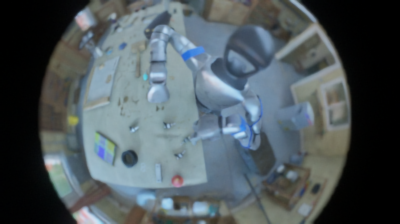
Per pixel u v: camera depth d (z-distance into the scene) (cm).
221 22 182.7
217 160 137.1
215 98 36.9
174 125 51.8
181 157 50.1
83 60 98.5
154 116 51.0
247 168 141.3
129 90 50.7
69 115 84.7
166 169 48.2
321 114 85.5
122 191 108.3
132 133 48.2
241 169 139.8
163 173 47.6
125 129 47.8
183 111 53.3
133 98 50.5
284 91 178.5
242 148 124.7
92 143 42.0
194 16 176.7
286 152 158.2
